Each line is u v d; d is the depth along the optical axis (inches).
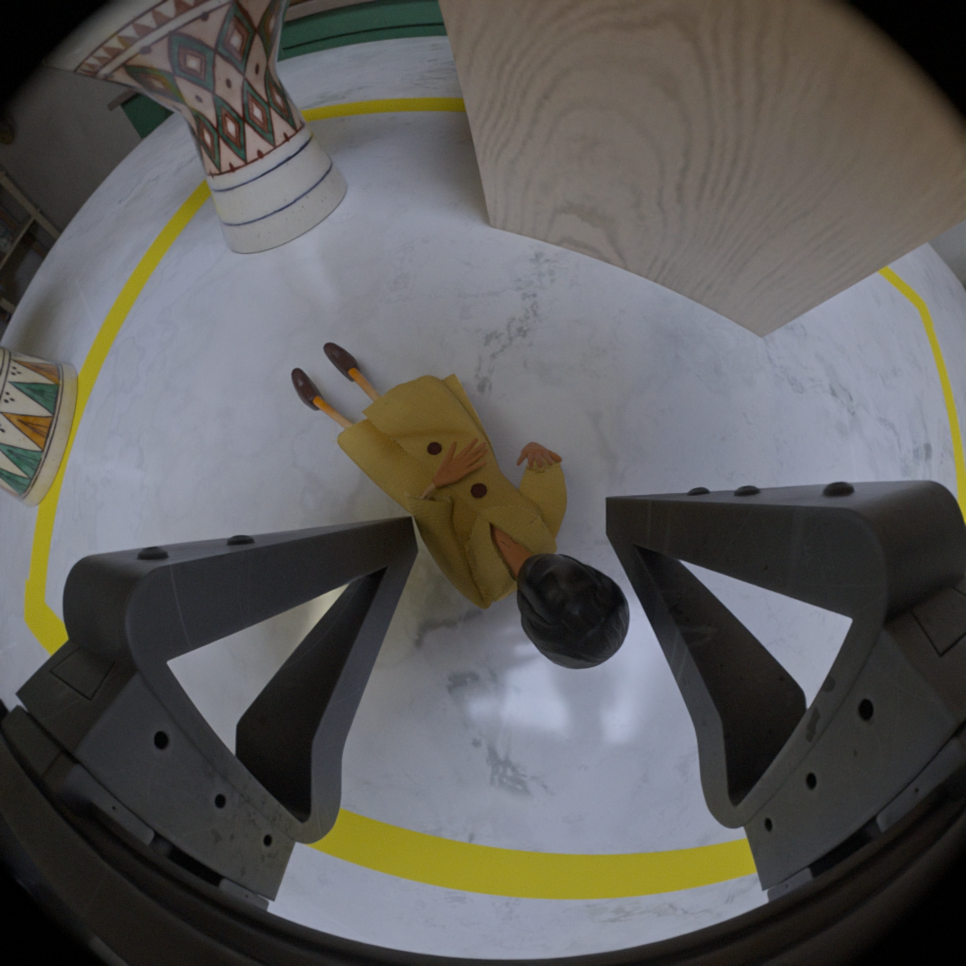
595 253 6.33
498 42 2.40
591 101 3.02
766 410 5.87
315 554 2.26
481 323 6.18
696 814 4.41
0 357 3.50
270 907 3.82
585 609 2.87
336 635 2.67
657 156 3.52
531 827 4.53
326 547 2.39
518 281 6.37
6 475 4.31
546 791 4.68
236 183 5.00
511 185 5.26
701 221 4.31
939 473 5.57
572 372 5.99
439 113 7.93
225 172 4.68
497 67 2.84
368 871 4.28
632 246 5.68
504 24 2.09
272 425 5.88
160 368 6.23
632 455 5.71
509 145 4.32
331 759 2.03
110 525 5.56
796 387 5.98
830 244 3.10
